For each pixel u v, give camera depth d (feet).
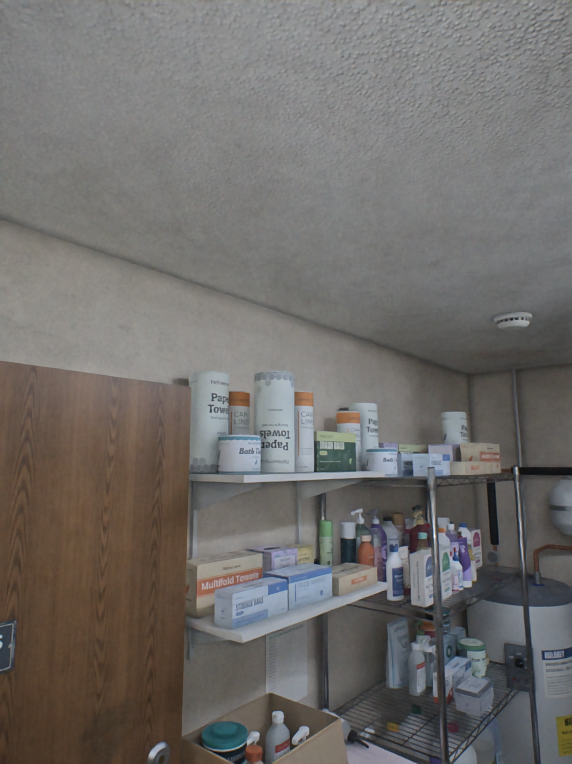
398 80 2.462
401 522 7.275
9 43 2.239
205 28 2.164
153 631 3.978
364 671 6.800
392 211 3.747
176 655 4.113
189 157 3.078
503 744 7.871
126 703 3.746
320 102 2.611
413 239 4.219
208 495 4.812
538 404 9.839
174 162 3.129
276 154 3.050
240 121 2.755
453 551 7.039
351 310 6.186
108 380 3.913
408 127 2.808
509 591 8.184
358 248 4.394
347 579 5.186
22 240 3.961
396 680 6.703
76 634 3.522
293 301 5.835
